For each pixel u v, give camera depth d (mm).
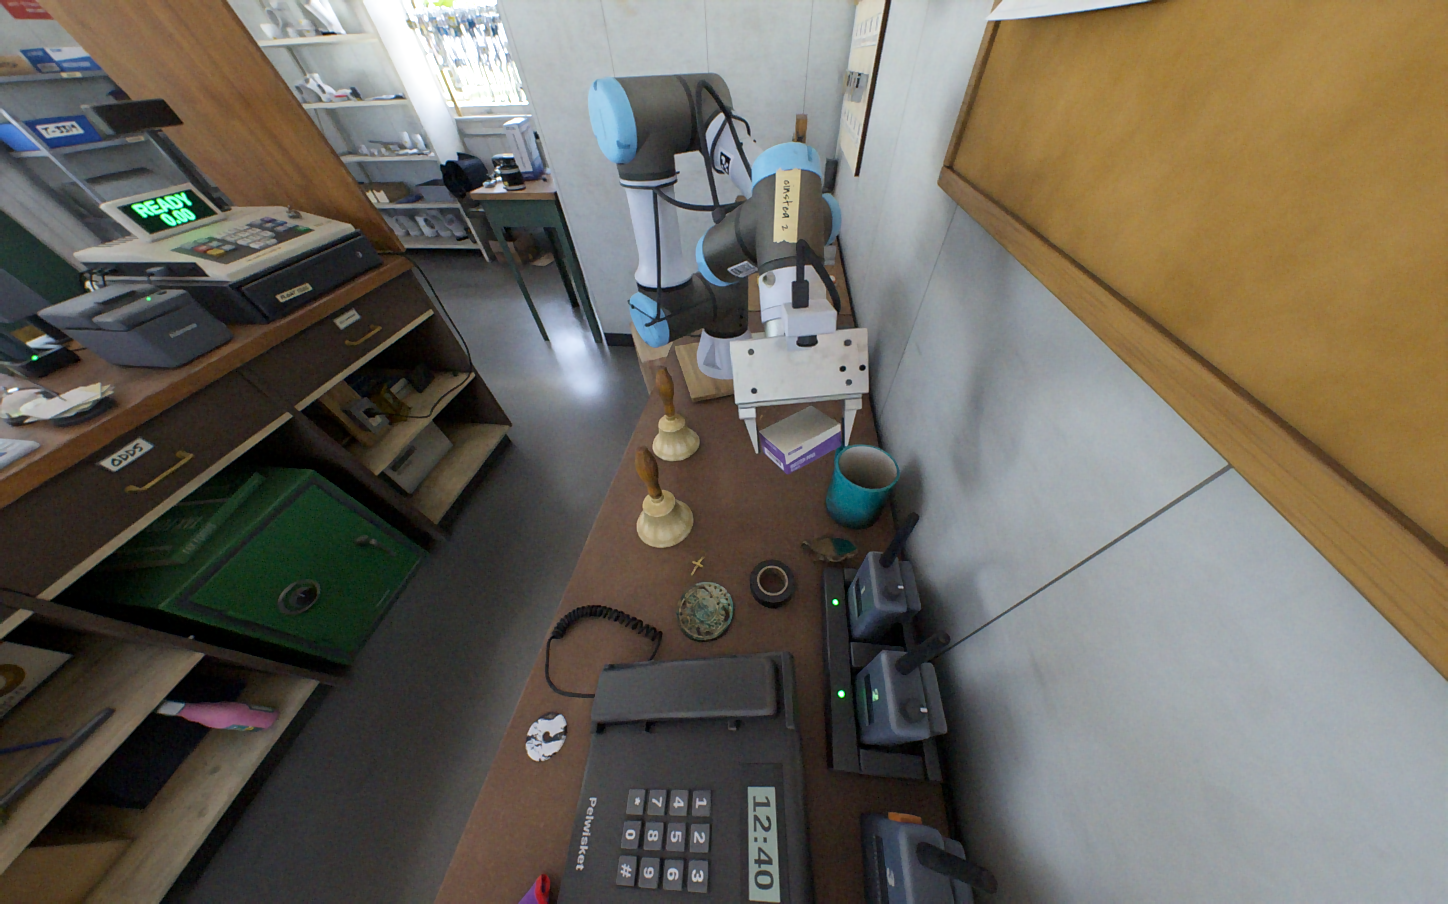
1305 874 124
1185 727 164
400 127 3245
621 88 386
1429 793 101
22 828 642
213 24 818
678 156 1707
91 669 820
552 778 346
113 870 821
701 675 323
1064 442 245
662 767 319
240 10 2760
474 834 320
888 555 329
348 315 1102
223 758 961
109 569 864
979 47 357
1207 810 153
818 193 313
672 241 515
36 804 664
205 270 837
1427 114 102
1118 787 191
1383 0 111
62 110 2480
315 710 1130
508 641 1264
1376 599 103
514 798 336
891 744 311
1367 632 115
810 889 252
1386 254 109
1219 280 152
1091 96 224
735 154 441
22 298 828
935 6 530
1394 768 108
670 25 1399
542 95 1590
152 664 827
